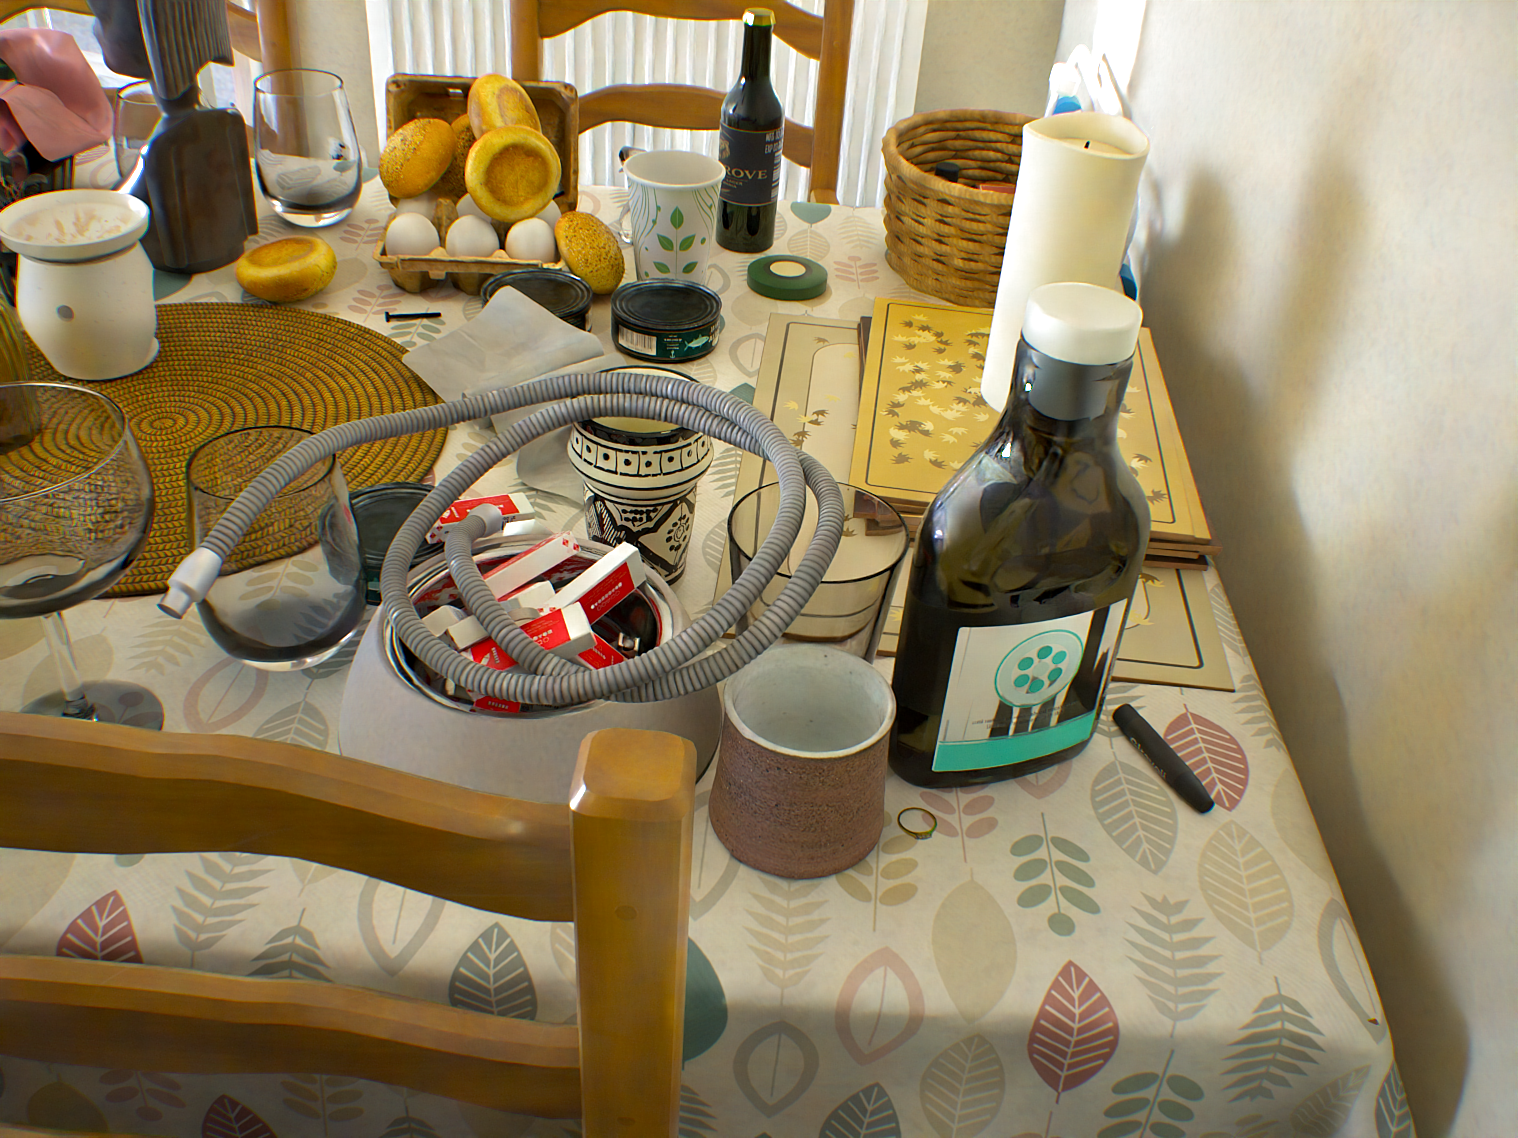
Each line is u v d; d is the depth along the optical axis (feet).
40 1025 1.542
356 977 2.006
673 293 3.586
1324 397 2.904
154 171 3.469
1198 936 2.105
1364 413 2.680
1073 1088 2.068
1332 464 2.818
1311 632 2.834
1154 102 4.864
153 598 2.605
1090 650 2.224
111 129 3.929
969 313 3.567
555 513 2.918
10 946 2.002
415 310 3.626
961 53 7.514
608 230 3.719
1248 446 3.381
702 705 2.313
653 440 2.474
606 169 7.802
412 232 3.604
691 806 1.318
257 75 7.885
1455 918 2.114
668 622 2.327
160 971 1.531
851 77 7.372
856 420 3.283
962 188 3.635
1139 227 4.889
